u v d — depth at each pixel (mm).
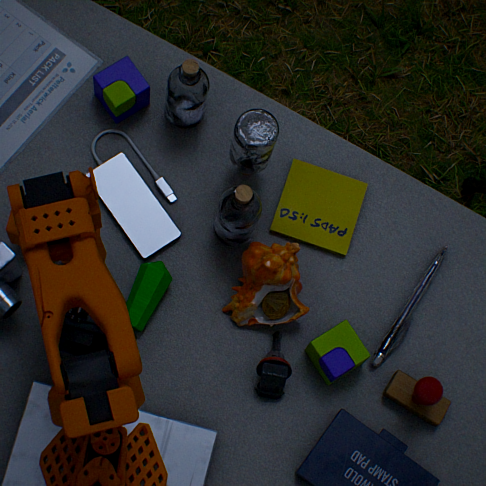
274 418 976
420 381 940
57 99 1044
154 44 1072
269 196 1037
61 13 1072
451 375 1004
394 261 1031
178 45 1892
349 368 955
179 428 948
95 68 1057
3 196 1011
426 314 1018
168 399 971
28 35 1060
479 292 1030
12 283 988
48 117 1038
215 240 1019
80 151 1031
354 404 987
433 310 1020
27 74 1048
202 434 949
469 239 1045
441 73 1928
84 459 876
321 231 1025
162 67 1065
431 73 1926
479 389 1002
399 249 1035
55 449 932
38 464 927
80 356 714
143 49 1069
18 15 1066
